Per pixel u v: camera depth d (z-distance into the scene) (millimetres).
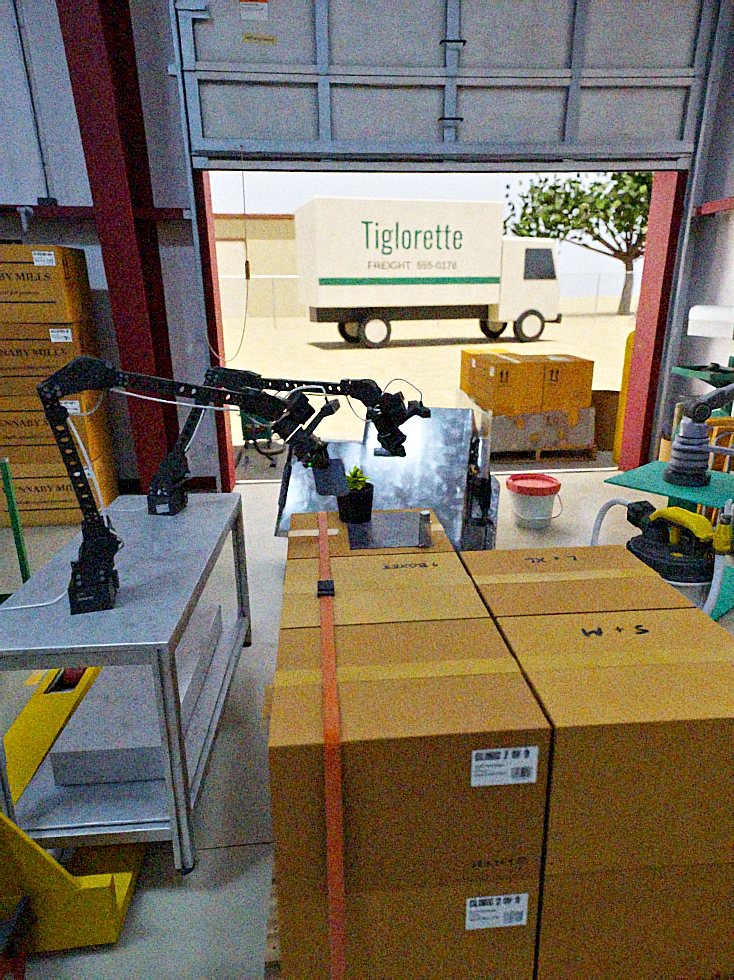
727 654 1235
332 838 1033
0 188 4041
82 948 1462
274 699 1107
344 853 1071
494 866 1110
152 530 1976
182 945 1461
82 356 1368
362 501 1893
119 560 1760
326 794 1016
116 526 2012
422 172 3999
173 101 3984
